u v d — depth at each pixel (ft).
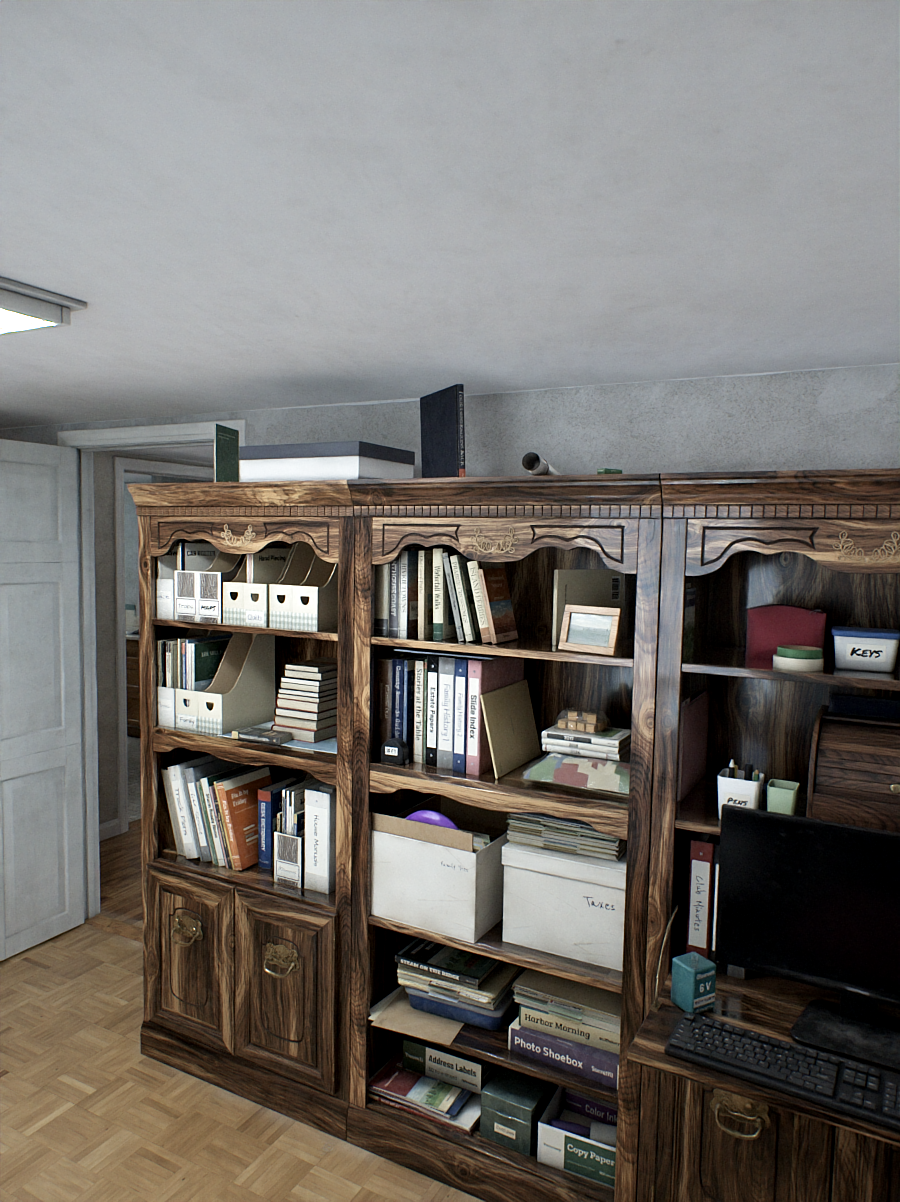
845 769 5.746
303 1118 7.886
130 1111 8.010
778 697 7.077
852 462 6.888
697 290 4.887
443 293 5.042
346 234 4.093
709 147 3.127
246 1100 8.197
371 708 7.322
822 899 5.462
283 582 8.081
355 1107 7.632
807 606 6.926
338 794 7.513
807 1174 5.747
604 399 7.834
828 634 6.864
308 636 7.574
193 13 2.382
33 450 10.704
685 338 6.030
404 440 8.879
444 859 7.089
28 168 3.418
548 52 2.539
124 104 2.894
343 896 7.558
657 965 6.221
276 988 7.917
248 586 7.999
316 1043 7.749
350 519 7.267
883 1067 5.078
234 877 8.262
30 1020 9.471
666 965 6.189
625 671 7.689
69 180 3.527
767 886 5.628
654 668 6.093
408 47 2.527
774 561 7.025
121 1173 7.231
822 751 5.855
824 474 5.369
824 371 6.944
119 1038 9.165
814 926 5.496
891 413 6.734
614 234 4.026
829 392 6.936
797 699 7.007
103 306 5.474
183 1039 8.628
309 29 2.447
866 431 6.826
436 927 7.171
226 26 2.440
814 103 2.802
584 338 6.086
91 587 11.738
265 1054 8.038
